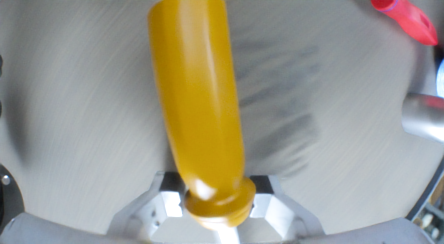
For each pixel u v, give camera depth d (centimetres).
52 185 7.6
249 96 9.0
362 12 8.2
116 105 7.5
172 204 7.9
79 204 8.6
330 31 8.4
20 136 5.6
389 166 13.5
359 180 13.0
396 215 17.4
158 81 5.1
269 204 8.6
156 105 8.1
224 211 6.9
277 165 10.7
